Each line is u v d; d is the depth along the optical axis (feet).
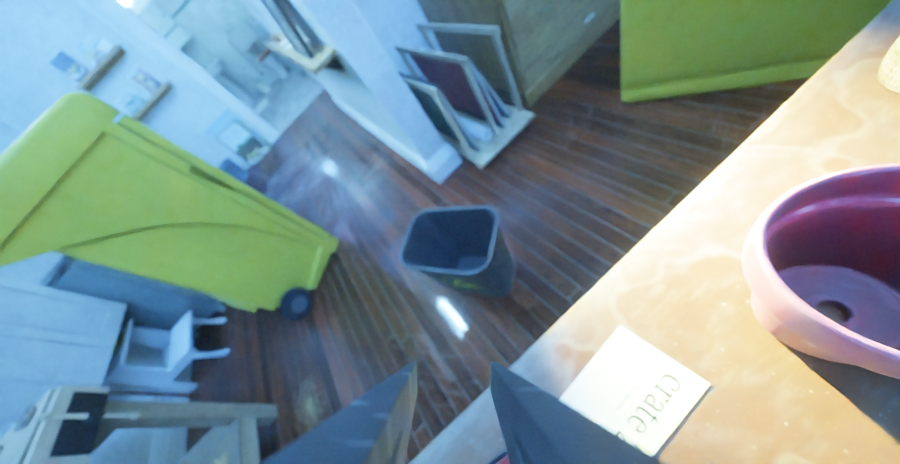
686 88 3.908
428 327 4.339
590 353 1.097
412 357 4.235
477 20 4.761
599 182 4.060
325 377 4.880
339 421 0.188
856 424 0.740
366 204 6.703
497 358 3.631
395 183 6.519
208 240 4.532
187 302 7.030
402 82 4.367
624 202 3.754
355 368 4.657
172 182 4.131
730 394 0.872
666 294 1.066
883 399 0.738
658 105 4.163
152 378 5.973
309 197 8.329
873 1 2.670
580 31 5.153
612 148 4.207
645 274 1.129
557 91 5.321
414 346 4.305
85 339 5.203
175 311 7.001
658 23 3.409
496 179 5.053
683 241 1.117
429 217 3.863
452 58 4.344
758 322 0.913
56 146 3.251
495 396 0.274
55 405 2.874
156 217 3.983
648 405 0.947
